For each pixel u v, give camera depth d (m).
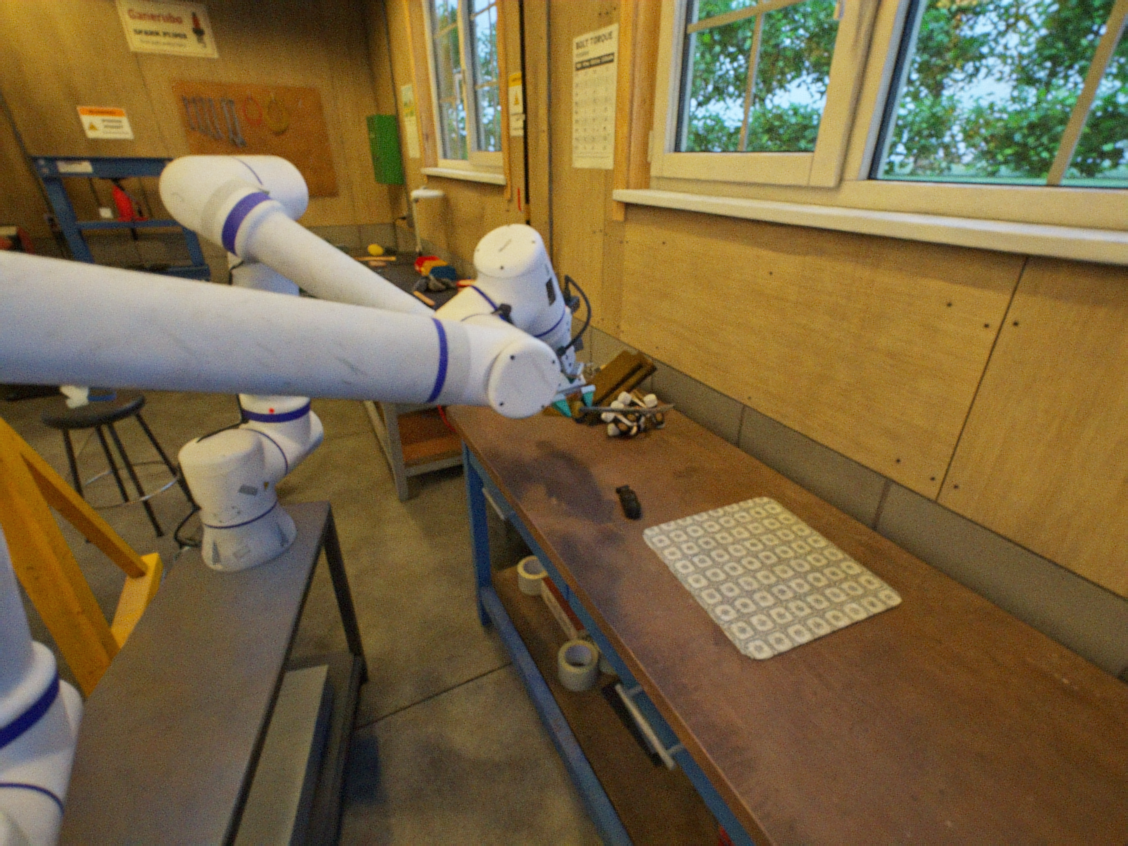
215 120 4.021
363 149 4.564
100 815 0.813
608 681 1.588
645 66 1.533
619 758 1.390
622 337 1.864
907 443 1.042
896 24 0.992
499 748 1.616
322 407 3.747
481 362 0.604
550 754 1.600
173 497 2.777
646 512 1.187
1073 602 0.861
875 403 1.083
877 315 1.043
